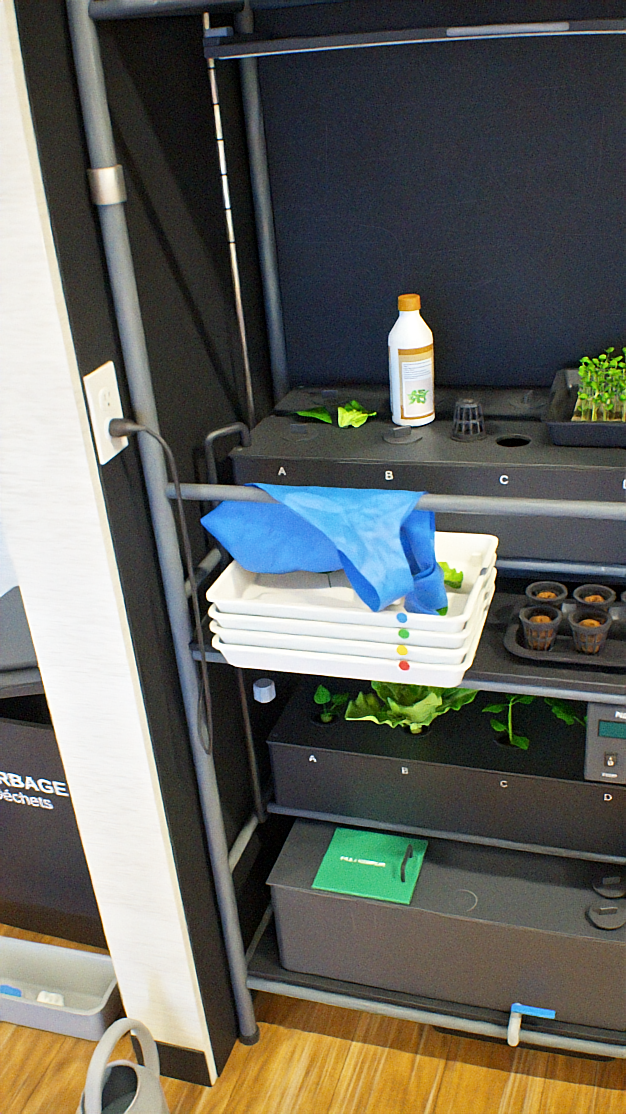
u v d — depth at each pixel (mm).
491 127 1603
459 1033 1956
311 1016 2041
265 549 1478
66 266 1251
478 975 1761
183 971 1780
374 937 1796
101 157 1252
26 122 1158
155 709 1566
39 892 2209
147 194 1429
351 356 1852
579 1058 1896
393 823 1875
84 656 1503
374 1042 1974
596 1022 1729
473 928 1712
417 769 1796
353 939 1815
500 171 1630
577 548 1509
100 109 1229
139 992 1849
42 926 2277
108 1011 2021
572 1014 1737
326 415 1712
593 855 1773
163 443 1354
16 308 1265
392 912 1753
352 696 1975
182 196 1531
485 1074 1888
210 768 1691
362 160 1688
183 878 1711
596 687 1389
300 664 1454
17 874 2202
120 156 1352
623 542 1483
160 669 1572
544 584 1516
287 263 1809
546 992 1731
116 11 1167
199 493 1441
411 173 1674
